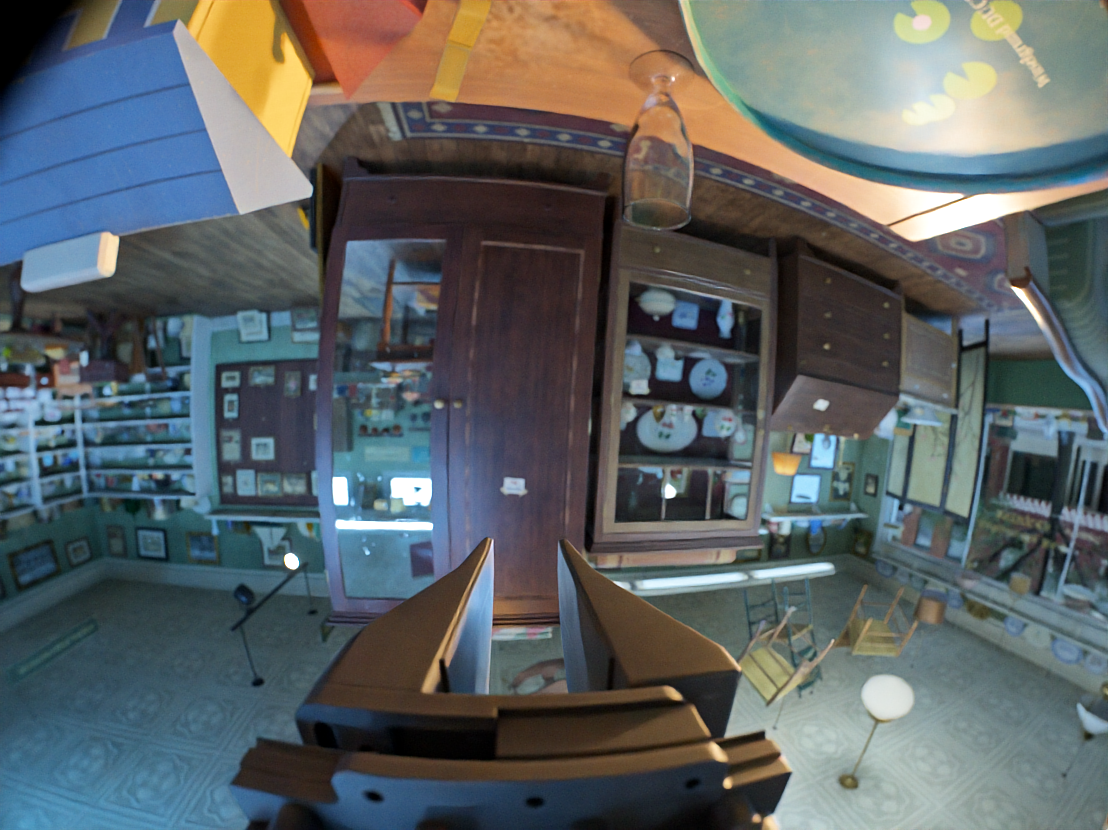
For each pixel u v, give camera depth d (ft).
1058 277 1.259
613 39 0.670
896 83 0.614
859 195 1.224
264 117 0.466
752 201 5.035
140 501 9.769
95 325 6.105
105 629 6.646
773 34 0.578
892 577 16.306
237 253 5.676
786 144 0.974
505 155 4.204
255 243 5.477
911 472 10.460
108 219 0.341
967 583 11.399
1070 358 1.508
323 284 4.079
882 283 7.022
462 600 0.272
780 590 16.277
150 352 9.031
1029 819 4.002
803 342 6.227
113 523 9.393
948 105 0.613
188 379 9.788
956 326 8.254
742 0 0.497
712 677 0.205
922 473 10.060
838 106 0.772
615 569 15.447
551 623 5.586
